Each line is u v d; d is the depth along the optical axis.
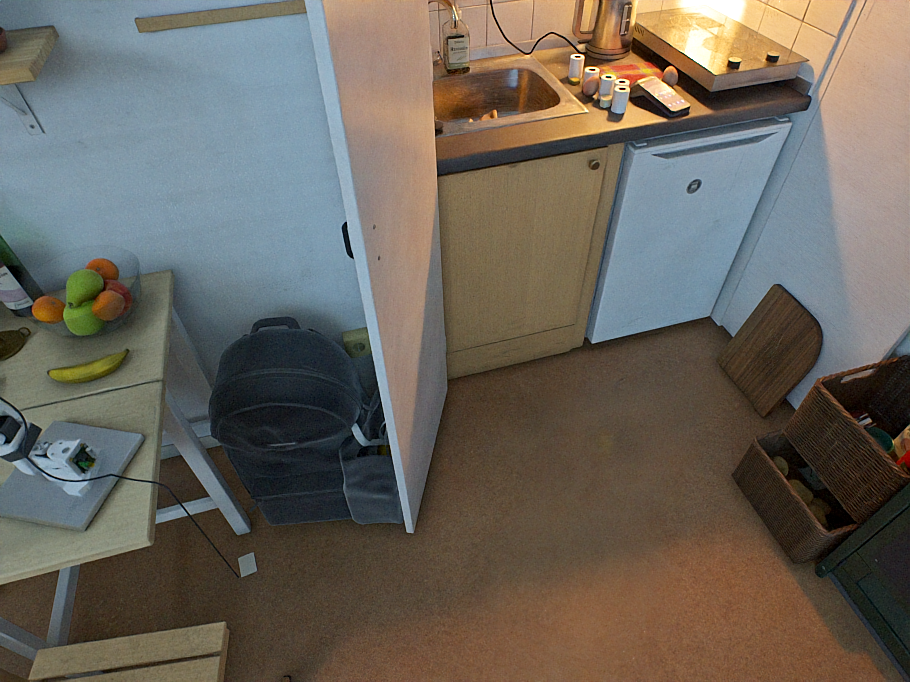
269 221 1.372
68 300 1.129
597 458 1.820
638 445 1.849
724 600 1.515
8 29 0.979
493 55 1.832
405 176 1.094
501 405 1.975
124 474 0.983
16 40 0.941
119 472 0.975
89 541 0.903
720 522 1.663
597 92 1.633
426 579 1.576
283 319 1.440
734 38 1.670
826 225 1.627
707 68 1.531
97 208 1.237
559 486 1.757
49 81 1.049
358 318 1.673
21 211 1.198
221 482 1.491
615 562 1.593
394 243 1.069
